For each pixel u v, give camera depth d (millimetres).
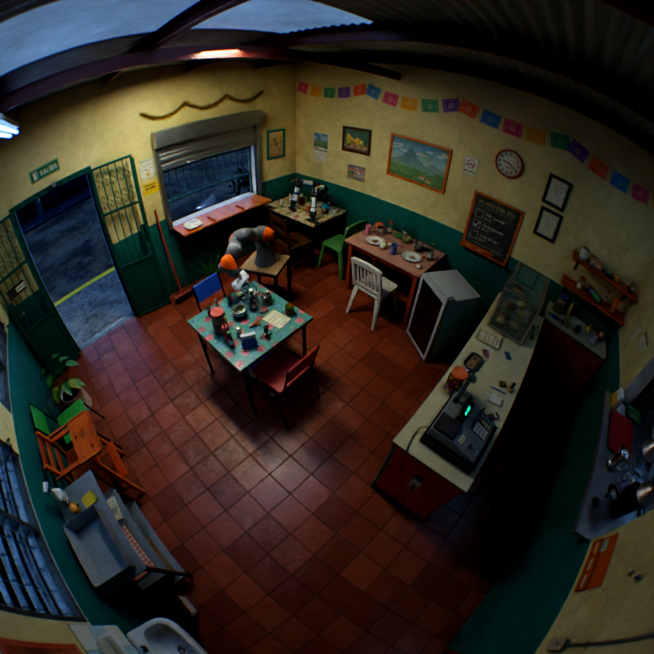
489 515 2097
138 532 1529
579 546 1015
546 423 2728
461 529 2037
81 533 1170
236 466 2453
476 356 2211
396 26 1087
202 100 2854
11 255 1967
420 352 3407
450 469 1586
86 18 433
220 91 2938
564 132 1869
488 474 2388
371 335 3640
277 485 2356
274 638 1380
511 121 2191
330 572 1829
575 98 1221
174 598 1332
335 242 4311
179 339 3486
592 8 193
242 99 3177
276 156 4187
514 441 2613
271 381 2566
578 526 1054
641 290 1879
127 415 2690
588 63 567
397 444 1717
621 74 445
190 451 2508
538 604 908
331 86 3315
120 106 2167
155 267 3511
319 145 4046
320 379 3172
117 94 2048
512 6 445
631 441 1352
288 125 4011
